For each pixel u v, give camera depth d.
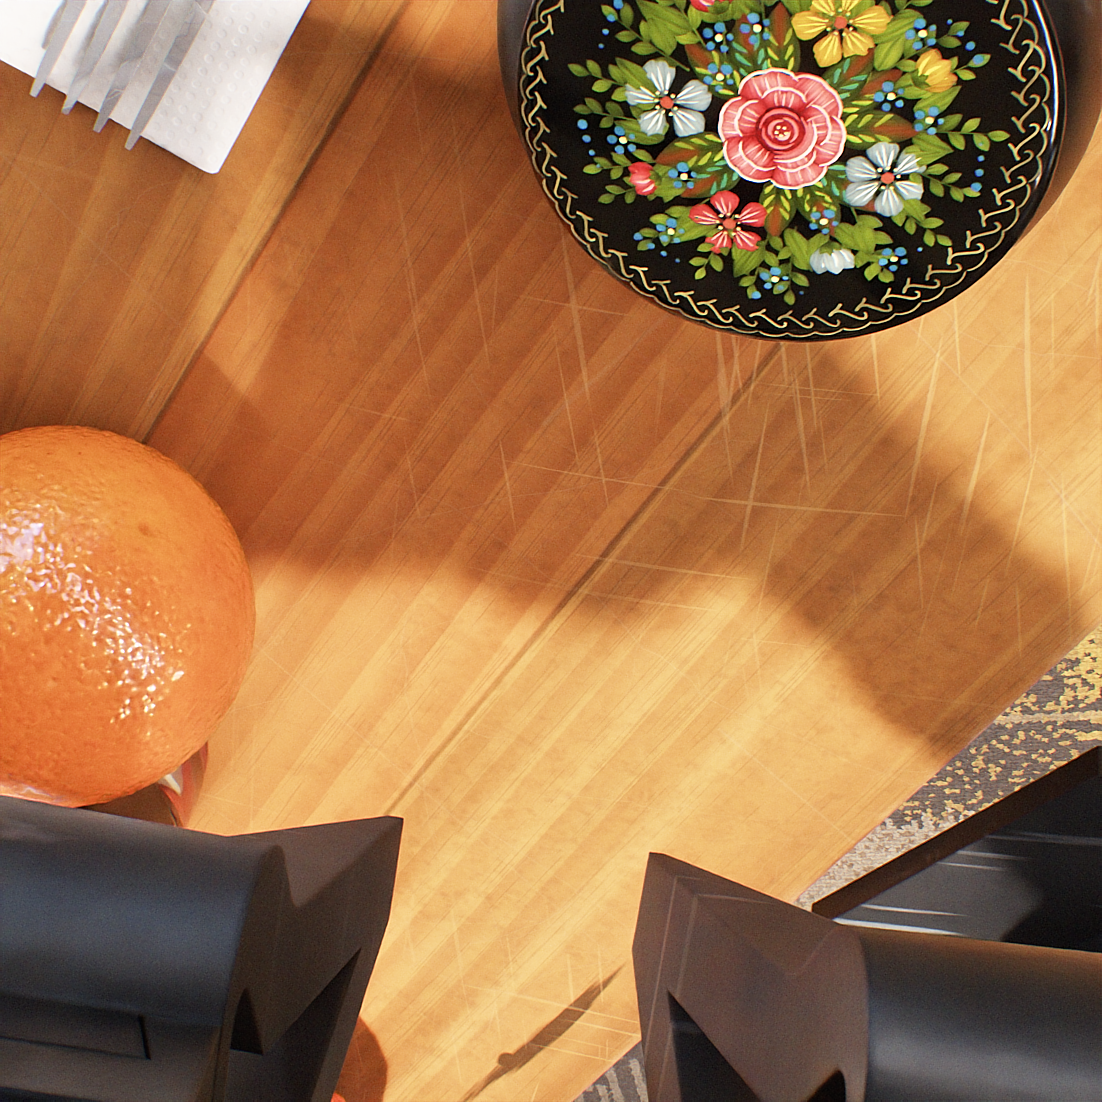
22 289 0.450
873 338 0.419
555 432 0.448
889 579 0.456
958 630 0.461
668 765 0.502
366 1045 0.591
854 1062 0.137
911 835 1.550
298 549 0.481
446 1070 0.591
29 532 0.419
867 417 0.431
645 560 0.465
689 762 0.500
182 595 0.429
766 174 0.339
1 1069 0.123
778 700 0.483
